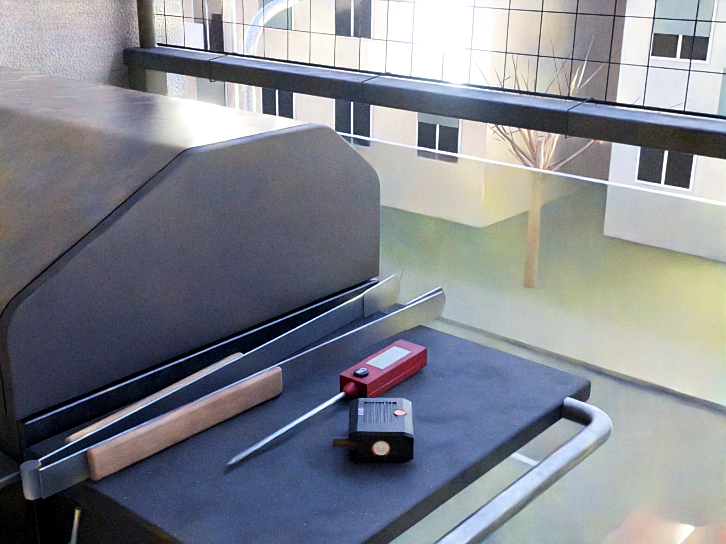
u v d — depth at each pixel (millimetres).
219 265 732
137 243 668
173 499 576
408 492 585
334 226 825
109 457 594
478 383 724
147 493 582
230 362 705
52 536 671
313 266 816
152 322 695
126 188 678
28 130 794
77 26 1314
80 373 656
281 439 643
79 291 640
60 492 655
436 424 664
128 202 663
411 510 573
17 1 1241
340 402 694
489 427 661
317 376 733
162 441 624
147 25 1351
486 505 575
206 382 687
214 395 654
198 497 578
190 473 603
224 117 809
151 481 594
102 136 748
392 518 561
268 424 662
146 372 704
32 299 615
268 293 781
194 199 698
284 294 796
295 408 685
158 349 705
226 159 713
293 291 804
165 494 581
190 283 714
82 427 657
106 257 651
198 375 683
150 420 623
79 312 644
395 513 565
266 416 673
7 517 684
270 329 793
